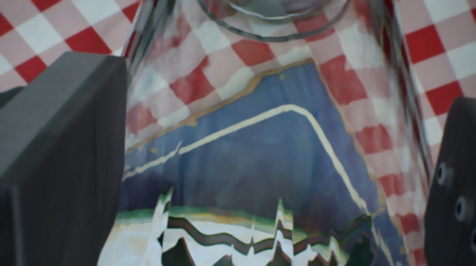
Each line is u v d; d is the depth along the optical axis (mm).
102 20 215
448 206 74
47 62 229
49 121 55
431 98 225
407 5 201
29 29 219
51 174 52
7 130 52
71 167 58
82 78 66
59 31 219
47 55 226
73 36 220
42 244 51
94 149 66
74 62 71
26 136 52
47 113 56
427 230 81
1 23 218
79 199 62
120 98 77
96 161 68
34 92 61
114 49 222
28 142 51
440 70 216
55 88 63
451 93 222
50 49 225
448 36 207
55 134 52
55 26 218
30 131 53
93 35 219
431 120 231
